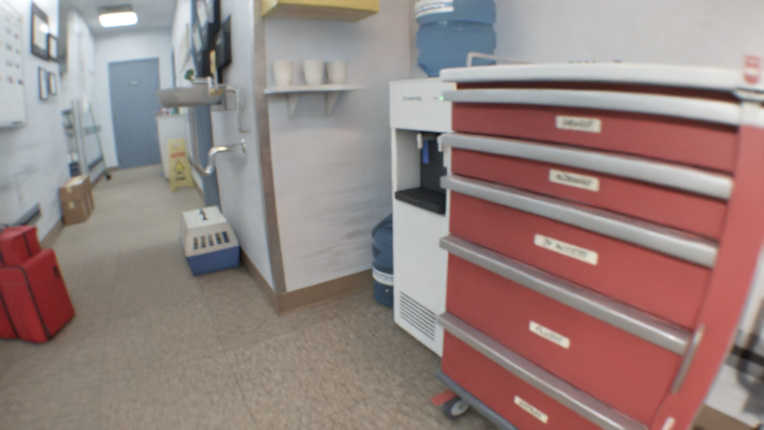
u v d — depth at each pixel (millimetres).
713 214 397
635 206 498
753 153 309
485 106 712
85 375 1072
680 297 451
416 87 1120
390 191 1767
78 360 1145
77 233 2624
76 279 1815
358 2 1231
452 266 888
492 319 803
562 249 624
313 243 1601
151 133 6244
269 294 1676
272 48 1294
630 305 531
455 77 738
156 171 5598
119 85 5659
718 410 745
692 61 715
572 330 628
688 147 413
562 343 650
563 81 577
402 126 1218
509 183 701
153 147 6330
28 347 1150
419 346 1369
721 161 376
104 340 1297
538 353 704
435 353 1325
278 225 1489
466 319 878
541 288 640
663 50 773
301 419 1013
